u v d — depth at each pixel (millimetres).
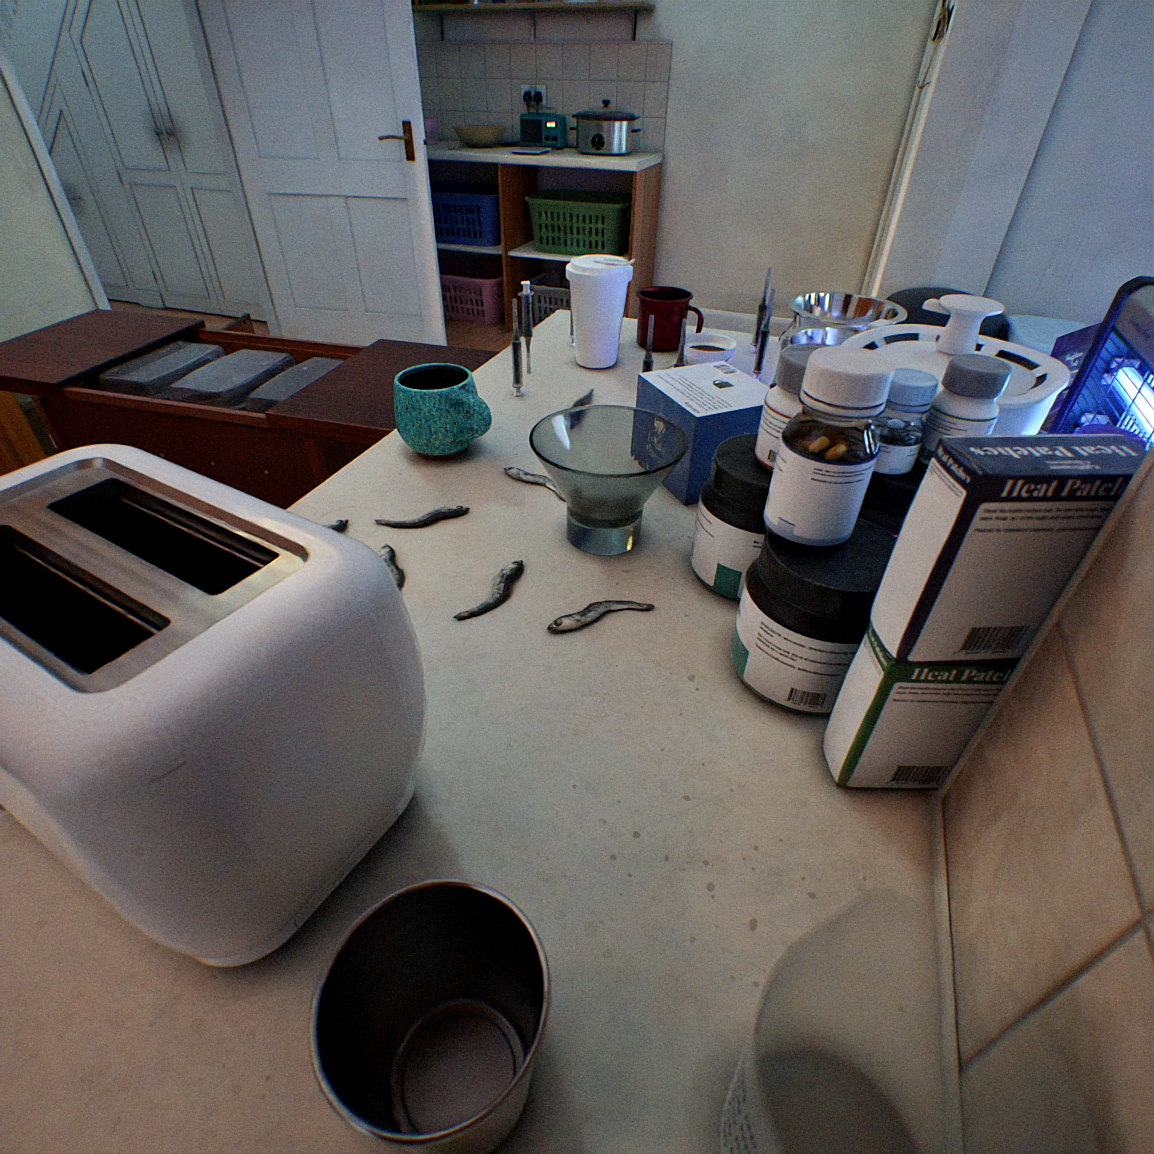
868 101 3071
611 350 969
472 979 309
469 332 3911
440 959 296
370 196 3044
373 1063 276
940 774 403
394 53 2684
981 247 2097
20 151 2256
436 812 400
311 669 262
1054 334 1953
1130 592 254
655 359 1019
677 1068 299
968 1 1786
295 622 261
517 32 3414
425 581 578
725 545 532
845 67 3030
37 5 3337
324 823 292
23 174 2281
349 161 2969
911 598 322
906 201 2099
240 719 239
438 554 610
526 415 852
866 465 389
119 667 242
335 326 3476
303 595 270
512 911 257
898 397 478
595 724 455
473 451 772
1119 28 1739
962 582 307
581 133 3299
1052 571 305
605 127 3232
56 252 2439
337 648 271
